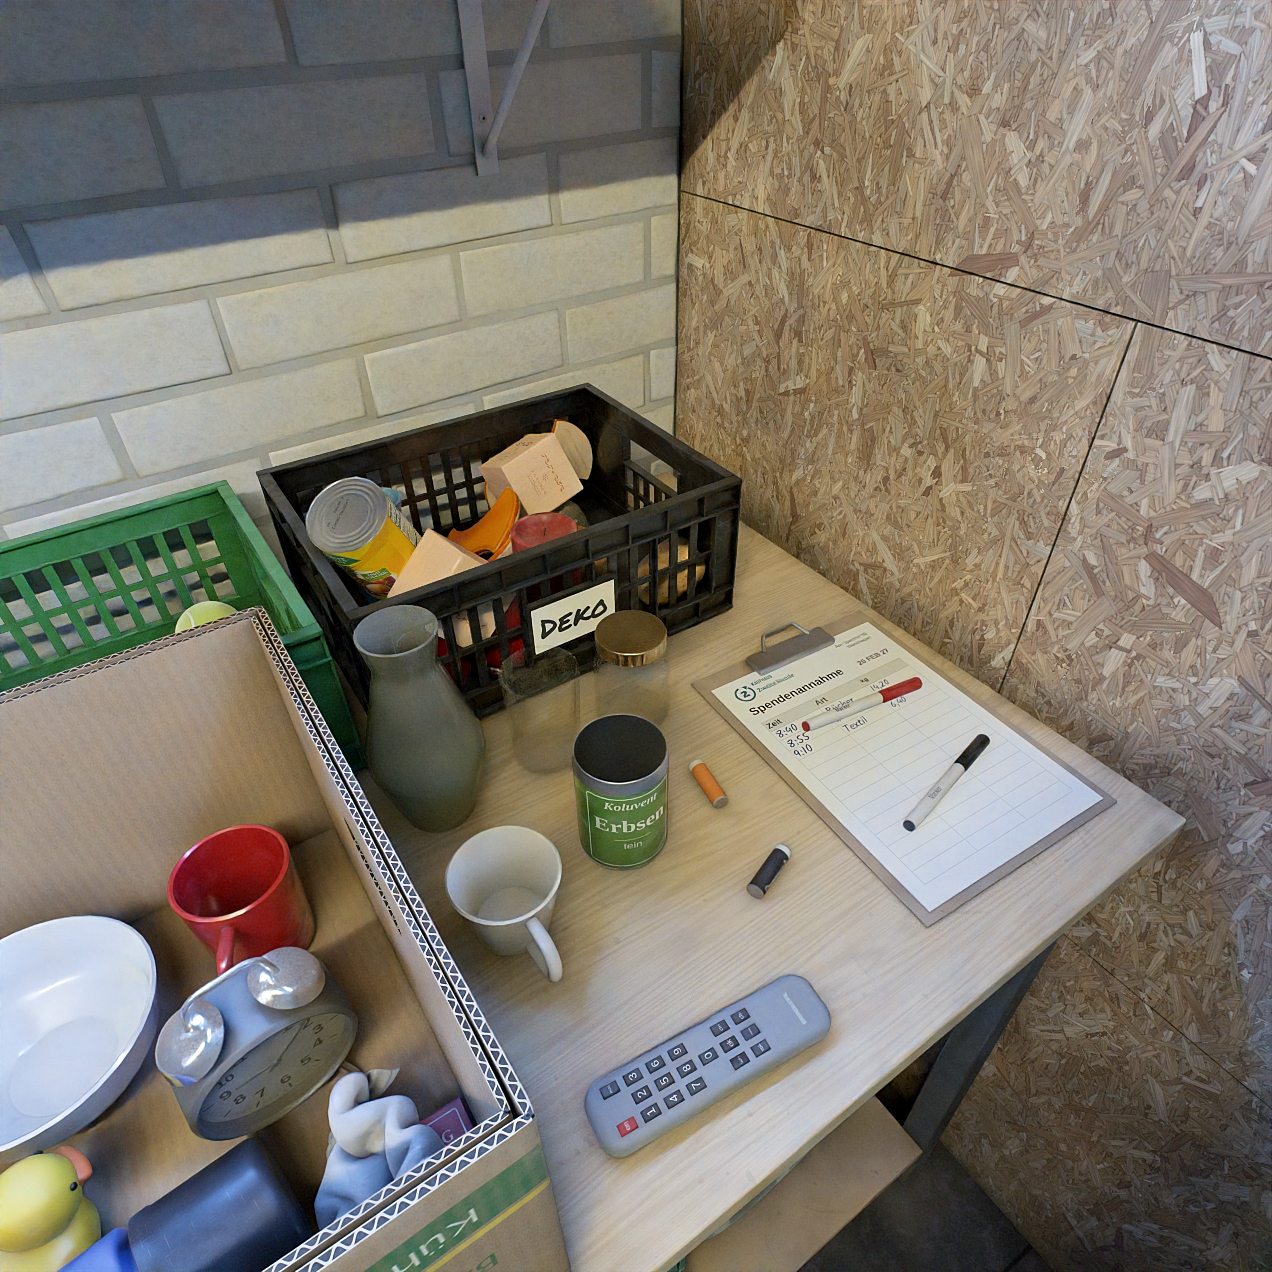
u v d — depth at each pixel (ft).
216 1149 1.650
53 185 2.177
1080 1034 3.097
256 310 2.609
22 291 2.262
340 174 2.547
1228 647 2.115
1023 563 2.538
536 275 3.079
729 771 2.439
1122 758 2.500
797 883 2.141
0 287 2.231
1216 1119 2.710
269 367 2.727
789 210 2.796
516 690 2.635
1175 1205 3.013
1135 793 2.353
